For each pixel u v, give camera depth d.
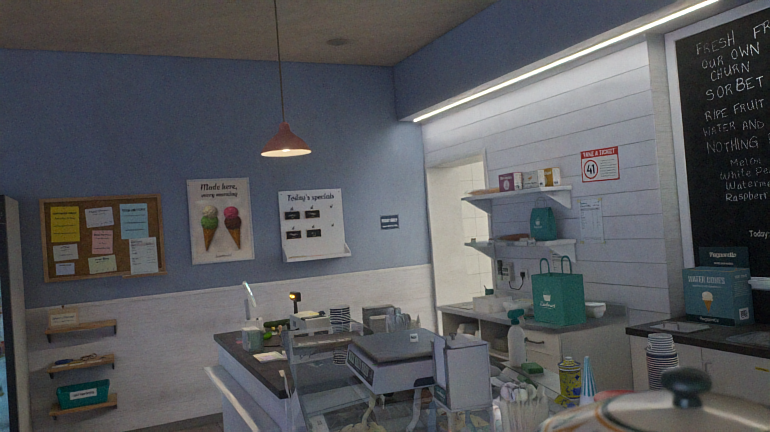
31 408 4.559
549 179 4.236
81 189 4.783
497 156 4.978
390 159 5.956
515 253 4.837
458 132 5.498
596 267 4.041
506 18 4.316
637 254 3.721
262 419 2.828
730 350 2.794
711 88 3.372
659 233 3.563
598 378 3.690
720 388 2.879
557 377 2.422
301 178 5.558
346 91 5.793
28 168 4.636
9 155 4.587
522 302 4.238
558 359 3.587
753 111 3.163
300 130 5.577
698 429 0.487
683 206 3.564
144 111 5.011
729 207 3.318
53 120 4.724
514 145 4.764
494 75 4.488
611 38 3.618
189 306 5.078
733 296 3.141
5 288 3.927
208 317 5.139
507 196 4.723
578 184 4.147
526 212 4.679
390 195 5.936
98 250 4.801
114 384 4.807
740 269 3.180
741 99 3.218
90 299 4.771
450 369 1.312
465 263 6.203
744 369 2.763
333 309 2.336
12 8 3.866
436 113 5.591
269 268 5.389
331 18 4.502
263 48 5.110
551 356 3.643
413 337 1.670
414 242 6.022
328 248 5.618
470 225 6.313
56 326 4.490
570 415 0.593
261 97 5.437
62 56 4.774
